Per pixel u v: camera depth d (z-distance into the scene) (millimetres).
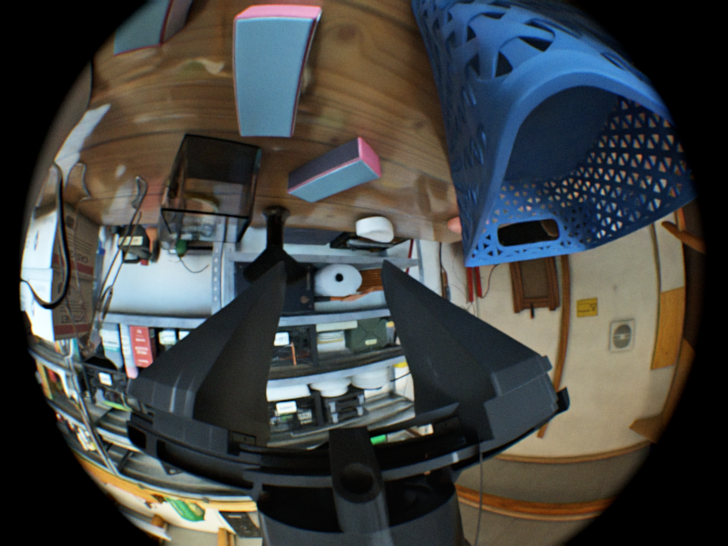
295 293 870
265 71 71
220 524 460
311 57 85
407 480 52
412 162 216
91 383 276
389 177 248
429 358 68
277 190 253
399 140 179
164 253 879
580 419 817
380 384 999
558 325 1277
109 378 375
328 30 66
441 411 53
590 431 657
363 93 122
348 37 73
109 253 650
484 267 2029
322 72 99
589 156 125
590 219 162
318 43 75
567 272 1214
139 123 77
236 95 82
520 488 753
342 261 987
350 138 174
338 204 316
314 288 1046
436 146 186
